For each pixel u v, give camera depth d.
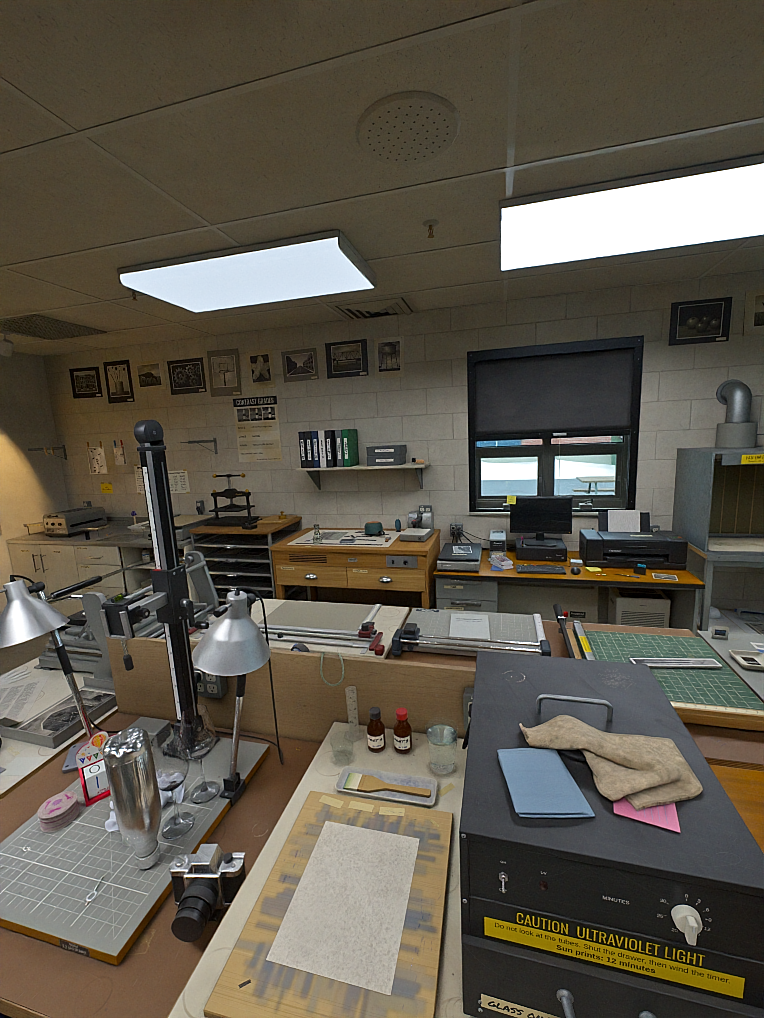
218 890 0.827
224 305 2.681
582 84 1.167
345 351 3.516
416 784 1.025
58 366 4.270
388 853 0.851
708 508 2.582
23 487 4.117
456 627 1.705
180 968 0.759
